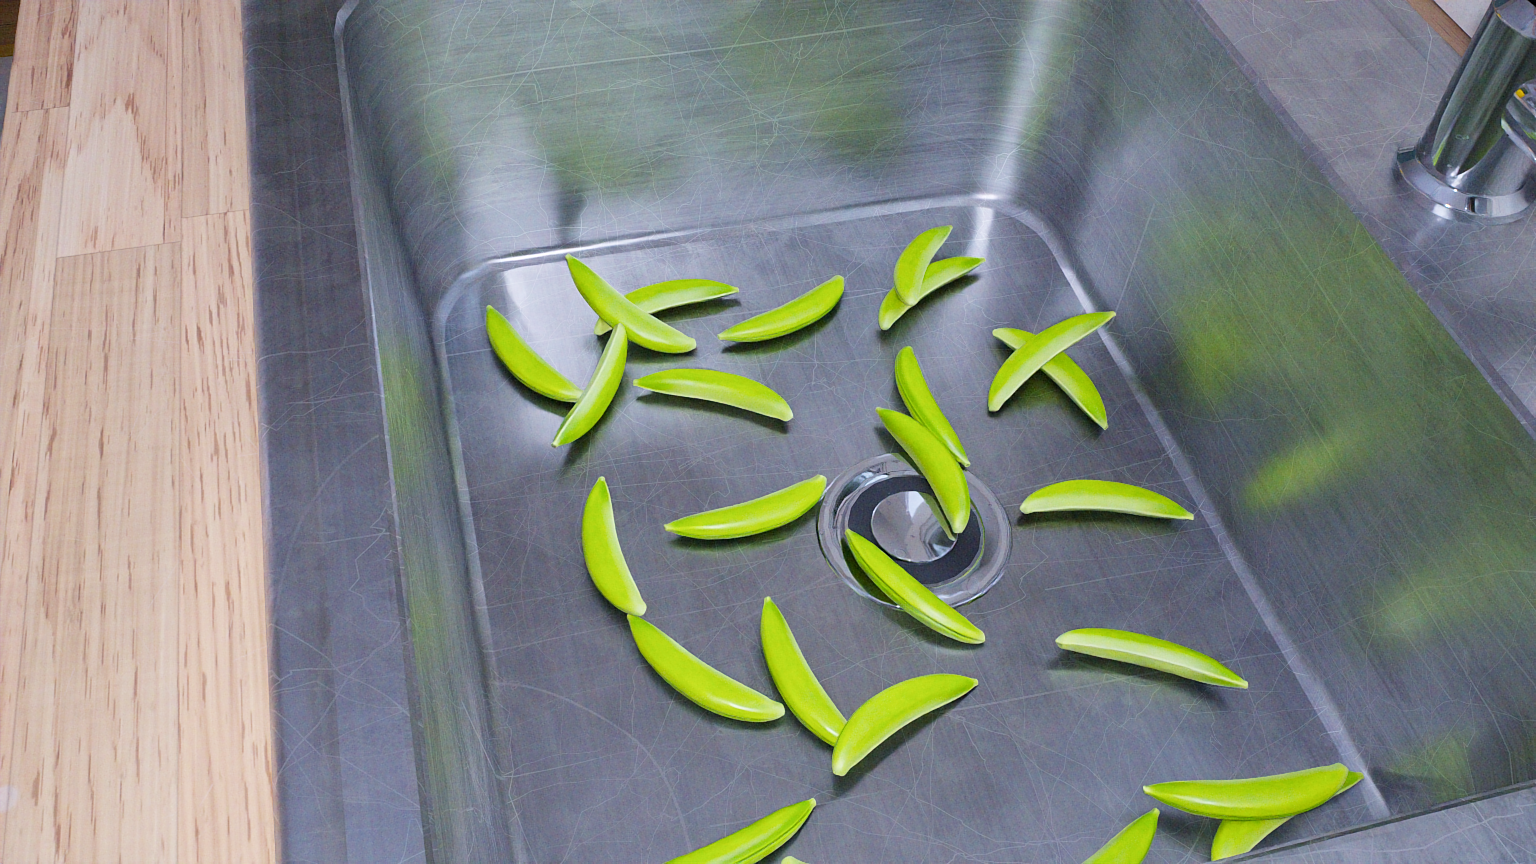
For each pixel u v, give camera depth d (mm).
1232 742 568
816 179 748
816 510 635
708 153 717
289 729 364
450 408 664
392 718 369
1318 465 567
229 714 370
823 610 600
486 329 691
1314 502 572
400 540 410
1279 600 604
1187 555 628
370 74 607
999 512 637
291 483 416
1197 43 612
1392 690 540
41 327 458
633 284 726
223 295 471
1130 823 543
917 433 648
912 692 558
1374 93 573
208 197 503
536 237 727
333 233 490
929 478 640
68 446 426
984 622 600
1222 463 634
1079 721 571
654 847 528
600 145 696
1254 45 591
